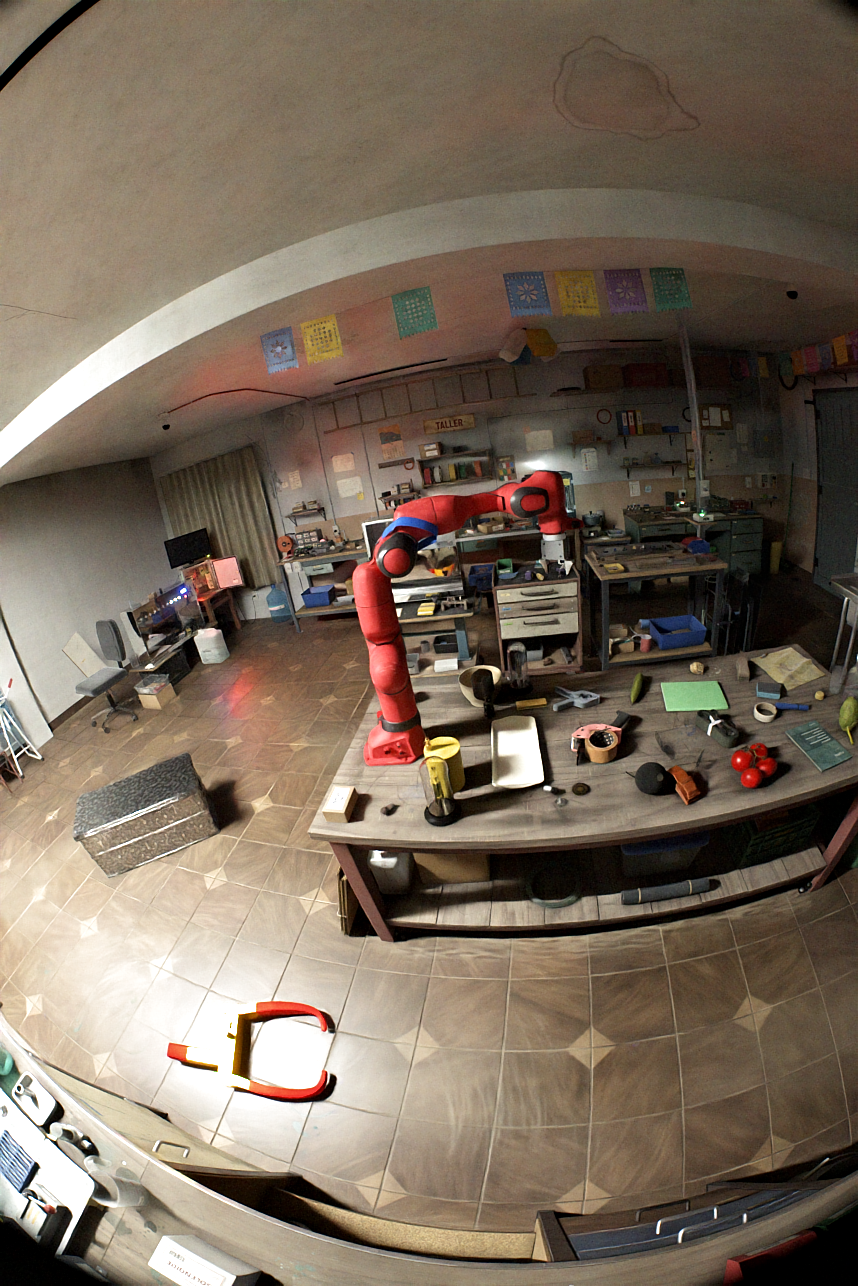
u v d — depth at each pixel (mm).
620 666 2955
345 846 1121
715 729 1069
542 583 2606
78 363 1447
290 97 436
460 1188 386
